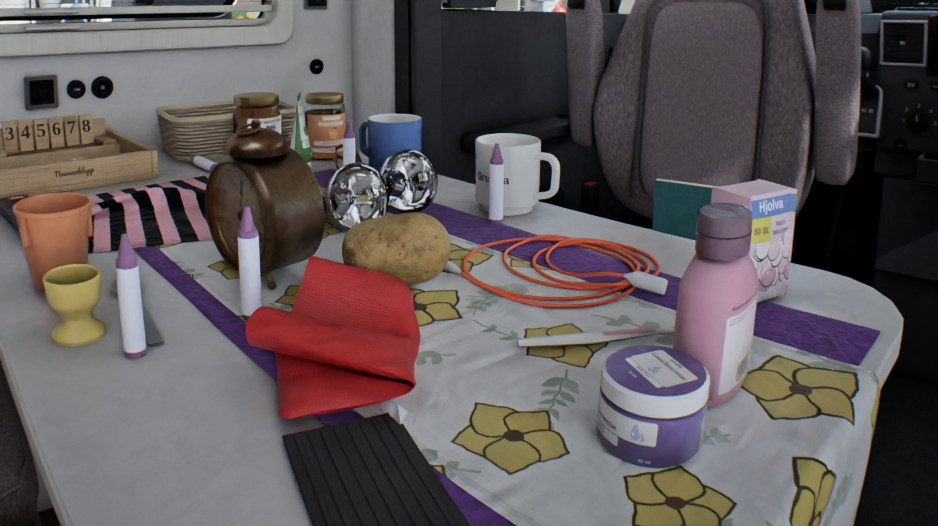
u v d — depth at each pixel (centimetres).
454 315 52.2
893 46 146.3
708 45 136.7
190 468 33.0
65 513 28.7
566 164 178.1
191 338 48.3
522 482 31.6
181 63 129.6
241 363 44.9
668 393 31.9
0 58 107.8
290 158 60.4
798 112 119.0
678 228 114.4
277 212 55.7
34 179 85.0
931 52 139.2
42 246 54.2
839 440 32.3
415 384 38.8
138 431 36.1
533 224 75.4
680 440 31.5
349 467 32.9
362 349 40.8
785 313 48.5
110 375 42.2
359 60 153.6
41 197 59.5
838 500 33.2
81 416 37.1
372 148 96.4
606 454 33.5
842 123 112.2
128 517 28.7
